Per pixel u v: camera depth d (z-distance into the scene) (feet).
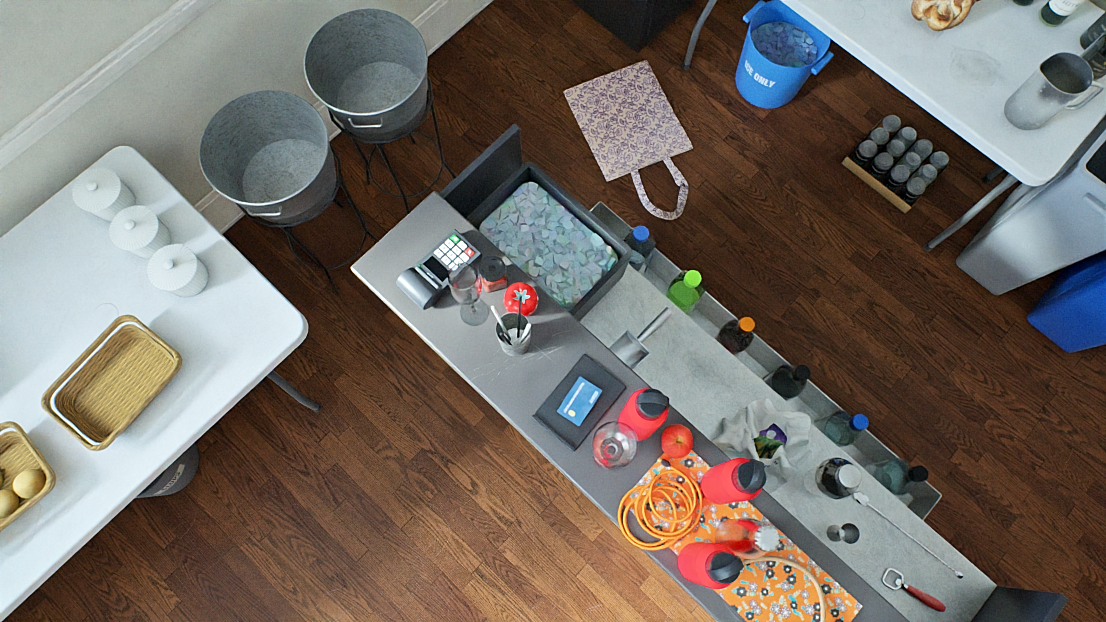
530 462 8.384
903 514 5.672
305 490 8.263
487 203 5.797
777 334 8.840
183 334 6.245
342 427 8.461
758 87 9.299
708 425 5.837
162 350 6.129
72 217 6.520
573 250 5.842
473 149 9.453
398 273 5.282
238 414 8.484
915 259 9.130
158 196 6.587
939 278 9.066
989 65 7.087
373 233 9.118
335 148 9.428
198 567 8.024
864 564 5.567
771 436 5.814
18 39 5.609
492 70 9.775
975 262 8.800
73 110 6.341
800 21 9.237
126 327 6.096
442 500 8.255
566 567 8.080
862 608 4.711
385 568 8.049
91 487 5.891
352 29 7.209
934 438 8.527
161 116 7.168
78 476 5.913
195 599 7.935
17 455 5.931
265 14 7.277
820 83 9.795
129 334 6.156
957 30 7.190
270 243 9.062
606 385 5.068
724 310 6.334
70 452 5.963
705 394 5.905
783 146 9.531
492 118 9.580
